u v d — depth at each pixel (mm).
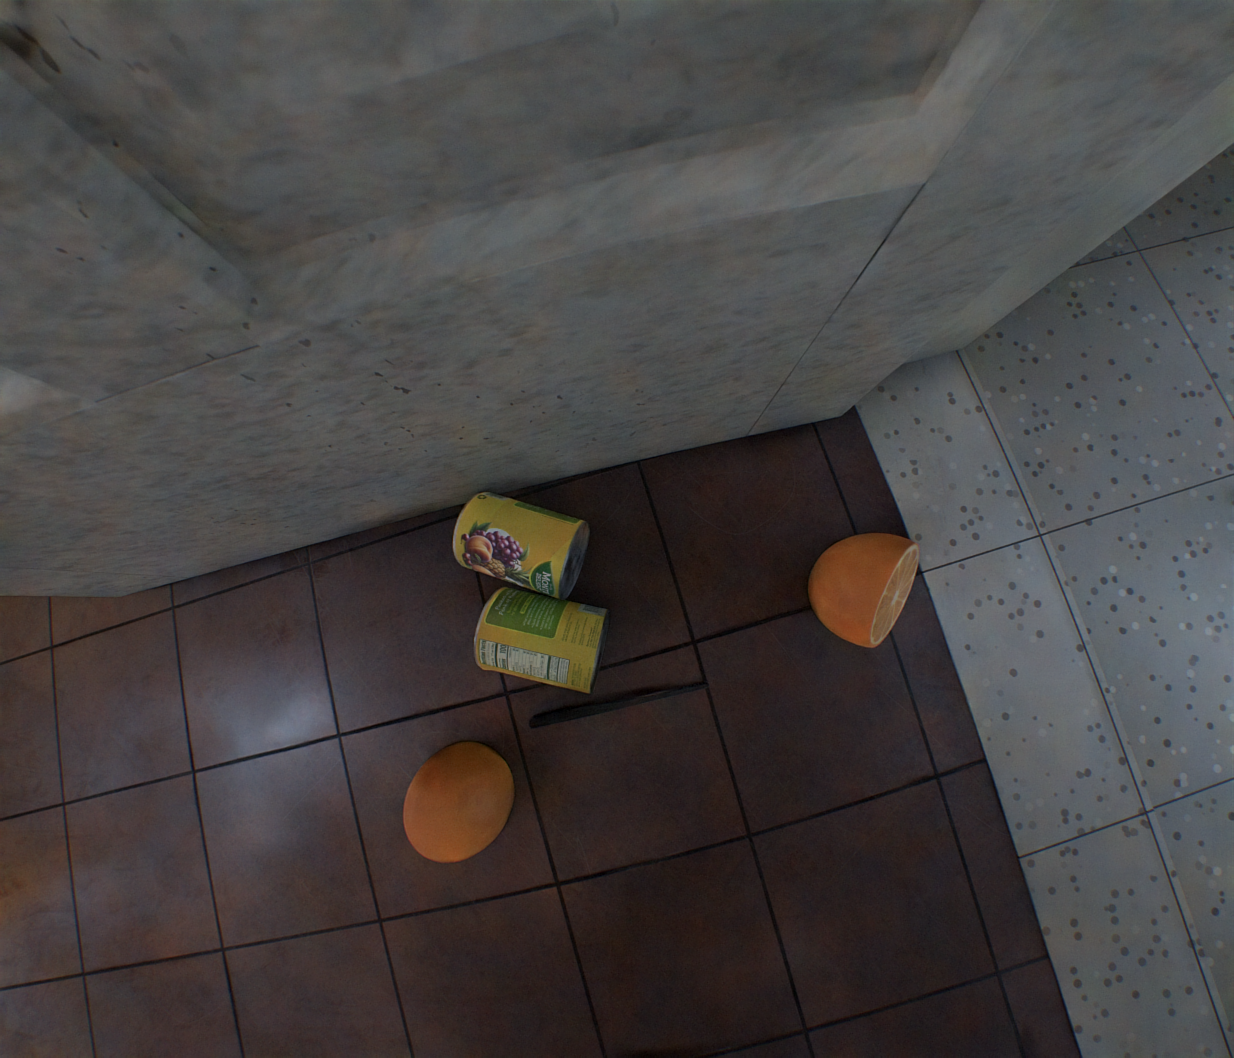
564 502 336
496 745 313
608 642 318
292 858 311
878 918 276
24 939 316
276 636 338
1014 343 328
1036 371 324
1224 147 162
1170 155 160
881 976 270
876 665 301
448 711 319
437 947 294
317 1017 292
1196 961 252
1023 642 293
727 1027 272
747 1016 272
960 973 266
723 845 291
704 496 328
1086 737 280
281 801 318
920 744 291
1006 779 281
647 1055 273
